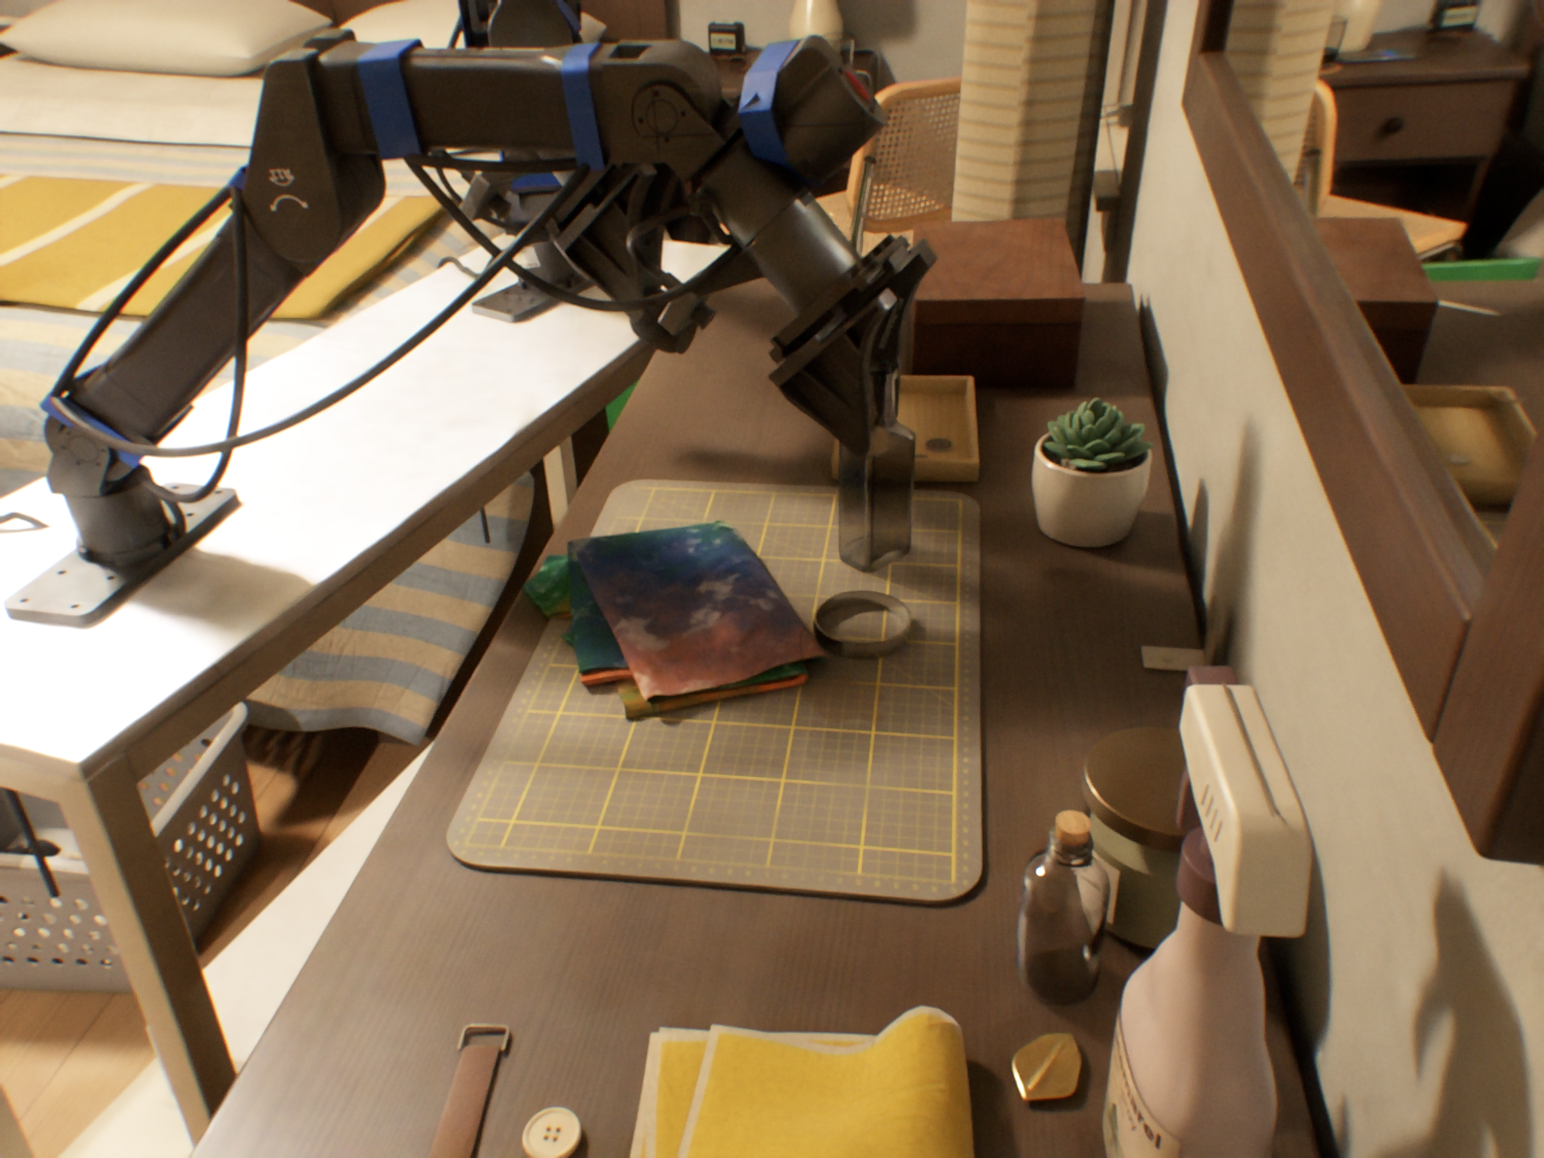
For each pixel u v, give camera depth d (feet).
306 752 6.974
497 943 2.276
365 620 6.414
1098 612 3.045
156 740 3.084
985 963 2.204
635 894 2.356
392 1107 2.026
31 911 5.449
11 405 6.141
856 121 2.727
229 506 3.794
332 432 4.207
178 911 3.257
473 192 3.593
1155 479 3.560
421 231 7.215
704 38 11.660
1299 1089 2.010
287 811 6.602
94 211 7.591
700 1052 2.057
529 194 4.849
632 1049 2.087
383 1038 2.128
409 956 2.262
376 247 6.937
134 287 3.012
